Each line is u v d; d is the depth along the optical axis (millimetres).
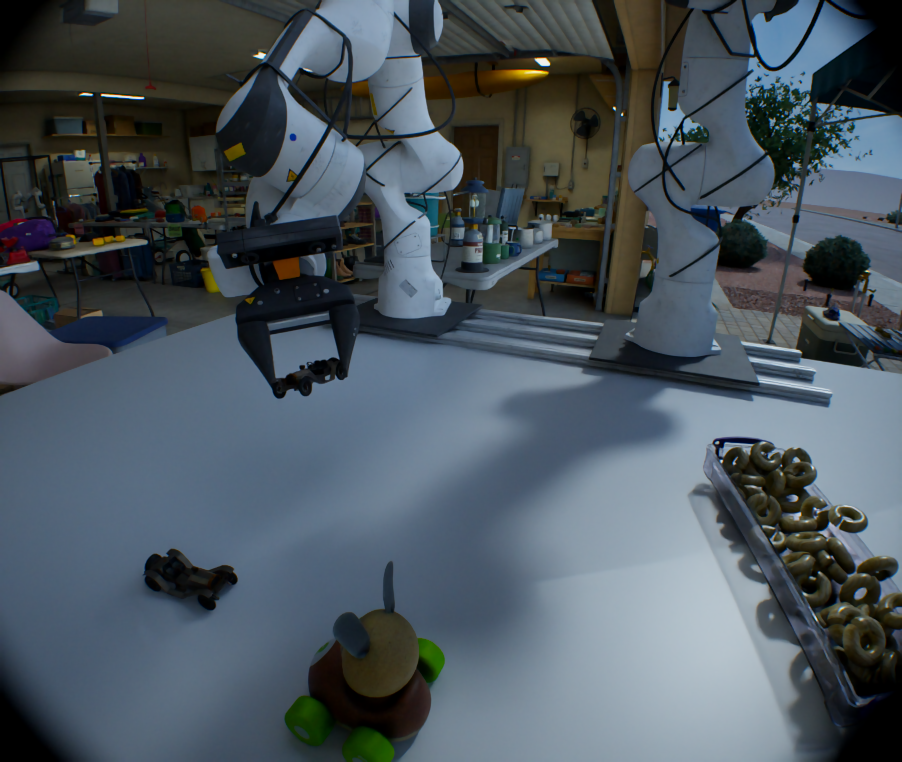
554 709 311
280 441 644
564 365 923
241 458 602
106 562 423
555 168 7304
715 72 708
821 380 867
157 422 685
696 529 484
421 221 1070
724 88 716
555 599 403
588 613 388
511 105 7313
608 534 480
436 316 1144
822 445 640
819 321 3137
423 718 286
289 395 780
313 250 498
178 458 598
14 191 7132
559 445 643
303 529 482
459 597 405
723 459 549
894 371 3214
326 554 450
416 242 1076
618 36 3708
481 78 5850
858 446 634
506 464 599
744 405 763
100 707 290
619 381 852
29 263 2800
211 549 450
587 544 467
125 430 660
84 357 1960
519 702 316
